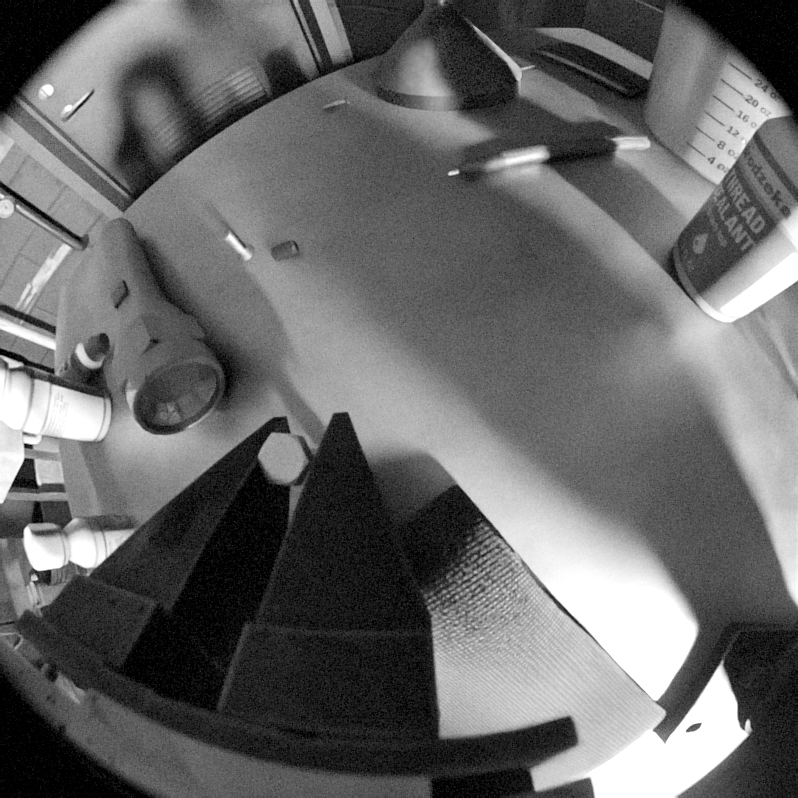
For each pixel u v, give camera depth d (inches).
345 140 6.36
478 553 3.70
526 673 3.16
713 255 3.29
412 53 5.12
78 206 25.07
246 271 5.91
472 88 5.47
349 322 5.26
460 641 3.27
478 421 4.62
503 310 4.88
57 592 35.95
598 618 3.67
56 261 28.32
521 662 3.18
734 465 3.64
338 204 5.87
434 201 5.52
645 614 3.50
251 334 5.56
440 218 5.41
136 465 5.53
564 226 5.01
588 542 3.99
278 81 31.59
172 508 2.37
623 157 5.14
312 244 5.74
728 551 3.33
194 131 32.01
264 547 2.97
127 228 6.20
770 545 3.04
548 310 4.76
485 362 4.77
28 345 33.50
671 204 4.73
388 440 4.78
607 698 3.07
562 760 2.75
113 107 20.08
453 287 5.09
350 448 3.24
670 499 3.84
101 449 5.85
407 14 15.40
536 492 4.29
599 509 4.06
